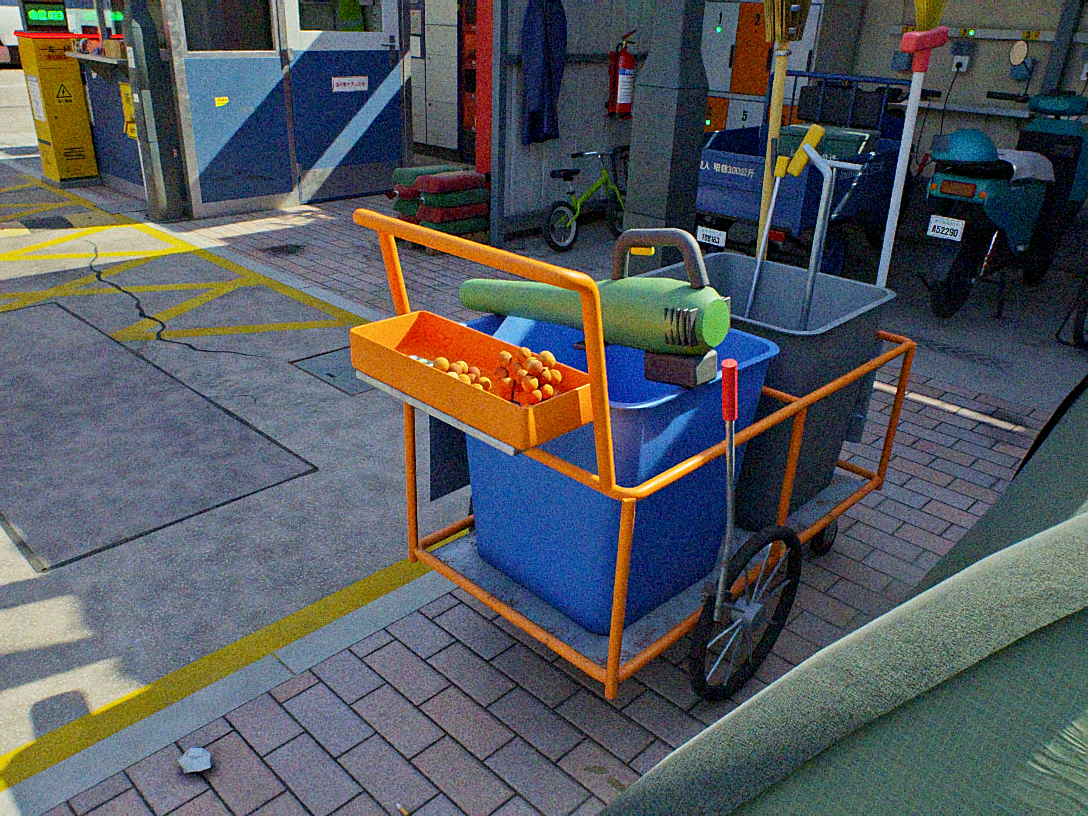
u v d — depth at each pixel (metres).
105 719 1.730
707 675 1.753
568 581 1.674
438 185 4.900
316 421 2.993
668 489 1.590
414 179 5.061
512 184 5.188
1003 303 4.578
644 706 1.818
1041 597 0.526
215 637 1.965
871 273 5.030
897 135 4.988
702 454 1.506
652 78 2.328
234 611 2.050
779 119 2.195
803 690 0.544
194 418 2.977
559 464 1.462
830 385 1.815
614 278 1.543
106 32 5.871
